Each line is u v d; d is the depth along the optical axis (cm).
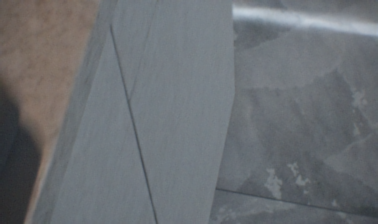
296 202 135.9
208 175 116.5
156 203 80.3
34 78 42.7
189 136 94.6
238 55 150.9
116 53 58.0
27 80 42.6
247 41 152.3
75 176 51.8
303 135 141.9
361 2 154.9
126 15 58.6
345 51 149.8
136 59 63.5
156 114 74.1
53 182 41.2
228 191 137.7
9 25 44.5
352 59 148.8
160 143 77.9
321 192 136.5
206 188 116.3
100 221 59.7
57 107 41.7
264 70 148.9
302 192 136.7
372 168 138.0
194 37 88.2
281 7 155.6
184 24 81.4
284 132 142.5
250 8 156.0
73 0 45.0
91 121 53.6
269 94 146.4
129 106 64.0
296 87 146.7
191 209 104.6
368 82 146.2
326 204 135.4
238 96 146.6
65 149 42.4
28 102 42.0
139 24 62.8
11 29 44.3
